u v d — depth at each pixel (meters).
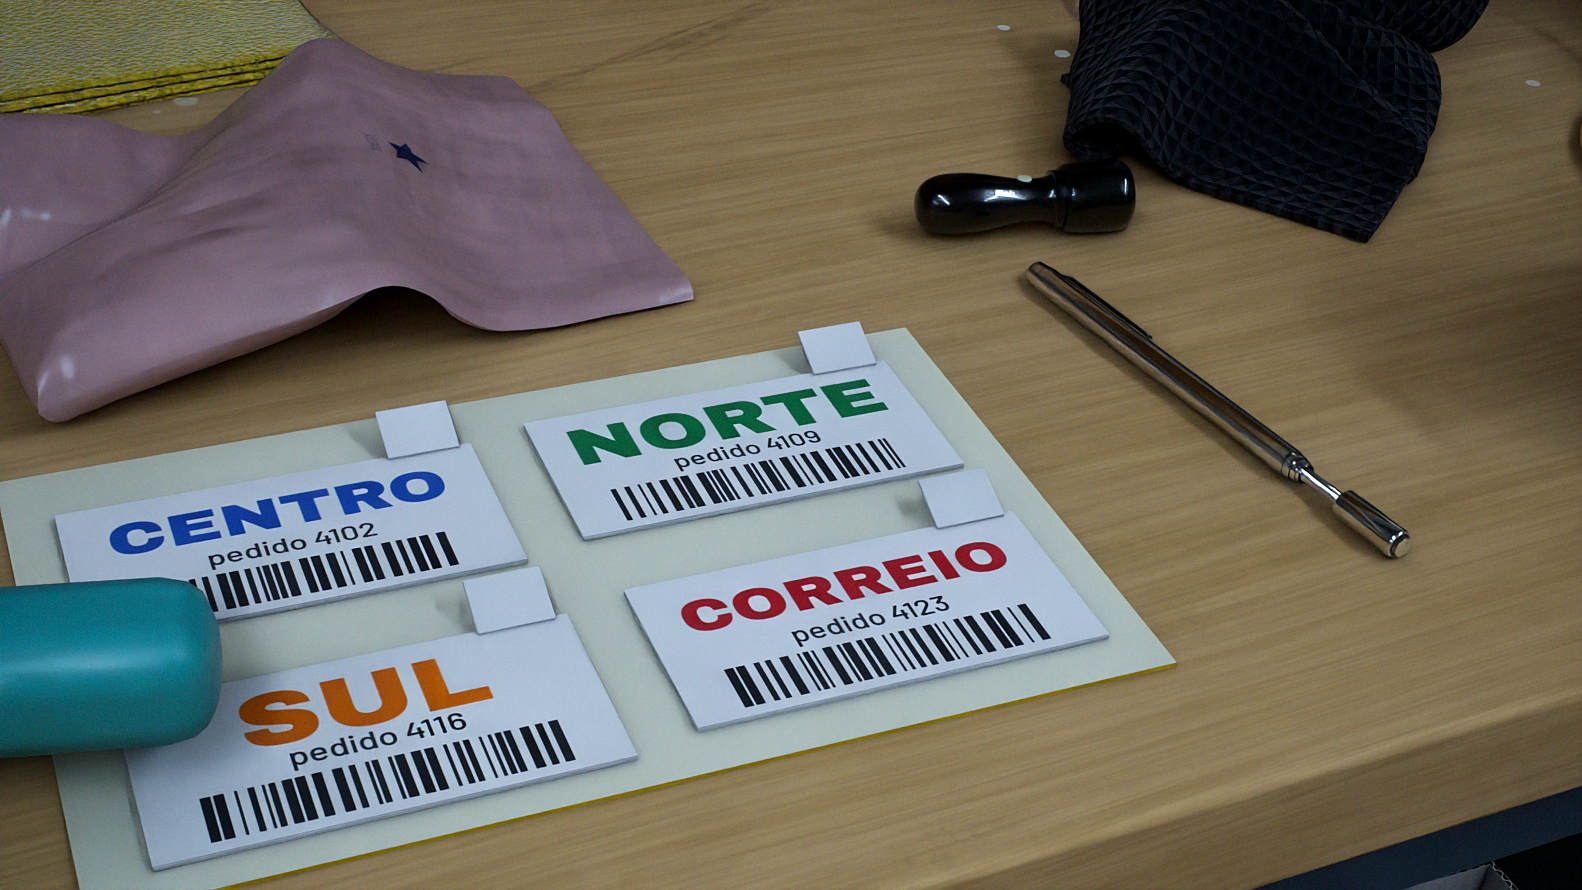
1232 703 0.515
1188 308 0.655
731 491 0.565
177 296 0.577
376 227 0.608
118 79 0.716
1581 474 0.598
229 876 0.453
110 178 0.663
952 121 0.743
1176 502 0.577
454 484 0.560
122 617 0.451
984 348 0.631
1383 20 0.761
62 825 0.463
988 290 0.657
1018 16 0.813
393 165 0.646
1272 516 0.574
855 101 0.751
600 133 0.722
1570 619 0.547
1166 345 0.638
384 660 0.506
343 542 0.539
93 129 0.672
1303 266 0.679
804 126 0.734
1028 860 0.474
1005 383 0.617
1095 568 0.551
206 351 0.576
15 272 0.623
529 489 0.564
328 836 0.463
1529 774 0.535
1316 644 0.534
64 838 0.460
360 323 0.623
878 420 0.594
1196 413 0.611
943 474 0.579
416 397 0.596
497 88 0.732
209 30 0.750
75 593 0.456
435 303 0.634
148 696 0.448
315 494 0.554
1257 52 0.724
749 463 0.575
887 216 0.689
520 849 0.465
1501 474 0.595
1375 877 0.598
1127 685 0.518
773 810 0.478
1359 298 0.665
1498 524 0.577
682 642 0.517
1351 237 0.693
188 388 0.593
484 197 0.667
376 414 0.572
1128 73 0.707
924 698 0.508
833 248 0.671
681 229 0.675
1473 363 0.639
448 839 0.466
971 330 0.638
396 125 0.670
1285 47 0.724
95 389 0.566
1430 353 0.642
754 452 0.579
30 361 0.569
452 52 0.763
